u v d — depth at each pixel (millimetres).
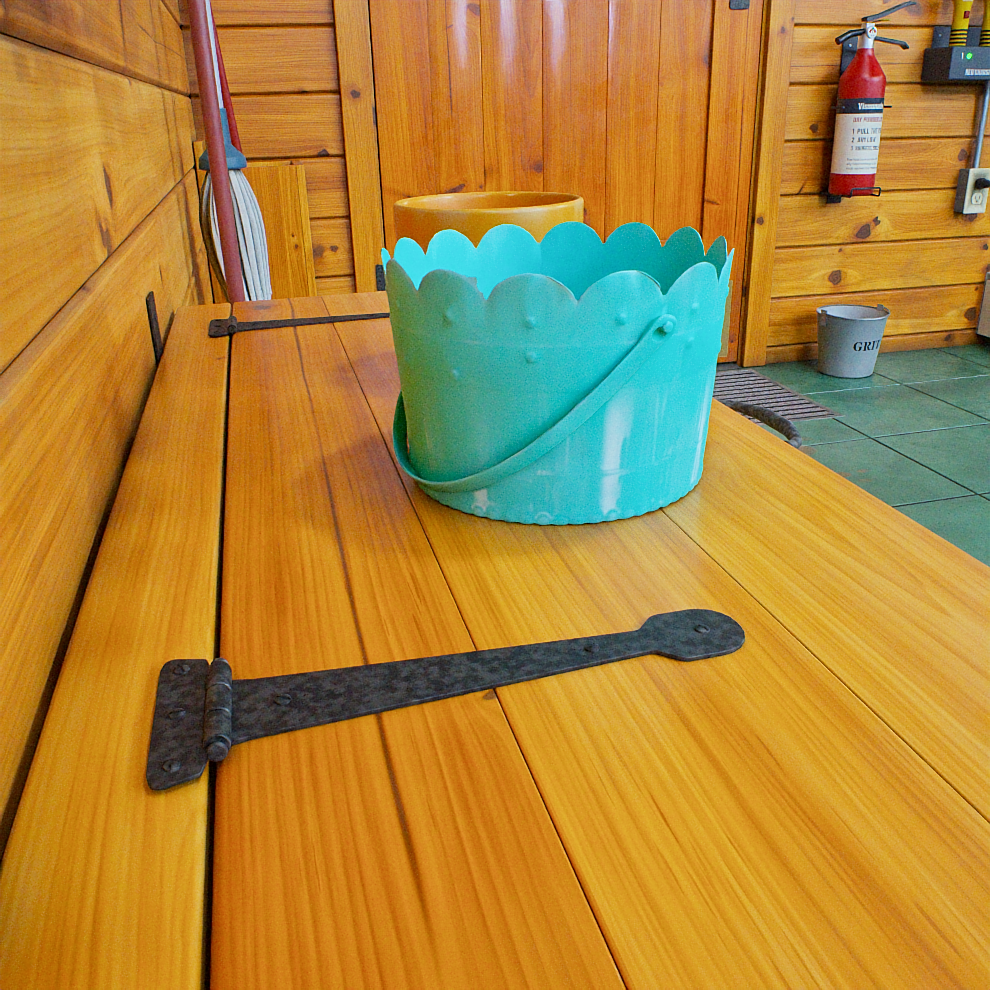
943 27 2210
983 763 284
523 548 432
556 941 228
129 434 608
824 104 2212
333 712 314
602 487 445
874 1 2146
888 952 221
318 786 283
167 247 1015
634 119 2117
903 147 2309
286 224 1789
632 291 400
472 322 414
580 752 295
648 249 547
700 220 2253
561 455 435
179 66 1598
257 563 424
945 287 2503
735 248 2294
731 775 283
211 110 1161
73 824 269
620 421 430
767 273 2323
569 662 339
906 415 2021
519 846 258
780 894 239
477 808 272
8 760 289
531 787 280
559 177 2124
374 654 351
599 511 452
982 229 2461
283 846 259
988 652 341
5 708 293
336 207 2015
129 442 604
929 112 2291
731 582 396
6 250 360
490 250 565
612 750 295
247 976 220
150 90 1029
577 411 419
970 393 2161
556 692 325
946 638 351
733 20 2078
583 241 566
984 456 1781
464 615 376
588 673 336
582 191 2151
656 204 2208
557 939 228
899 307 2487
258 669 343
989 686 321
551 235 569
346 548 436
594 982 216
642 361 415
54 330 437
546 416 426
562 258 572
